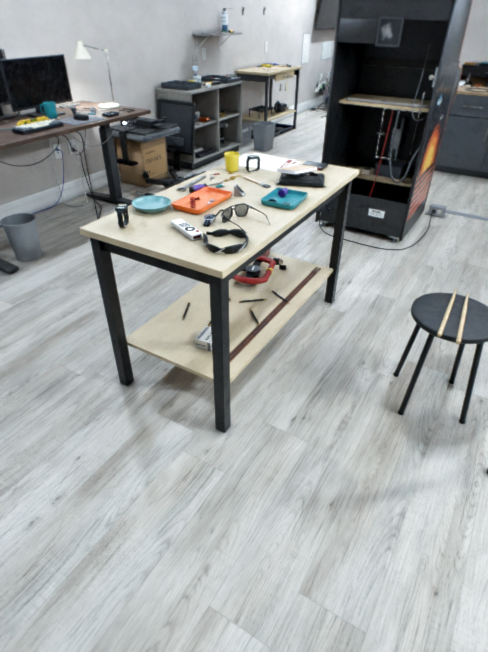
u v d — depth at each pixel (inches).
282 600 50.09
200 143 192.94
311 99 288.94
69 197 151.52
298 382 79.15
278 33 232.07
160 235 59.52
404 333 91.39
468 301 69.10
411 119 130.69
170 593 50.56
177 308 82.34
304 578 52.04
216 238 58.94
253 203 69.52
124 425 70.65
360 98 122.05
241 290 87.79
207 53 189.76
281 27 232.76
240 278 86.71
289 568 52.95
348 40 106.00
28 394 76.02
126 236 59.15
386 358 84.82
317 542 55.55
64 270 111.45
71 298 100.90
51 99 122.09
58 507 59.04
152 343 73.76
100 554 54.06
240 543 55.35
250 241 58.30
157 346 73.13
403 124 130.52
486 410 74.11
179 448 67.10
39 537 55.70
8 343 87.34
